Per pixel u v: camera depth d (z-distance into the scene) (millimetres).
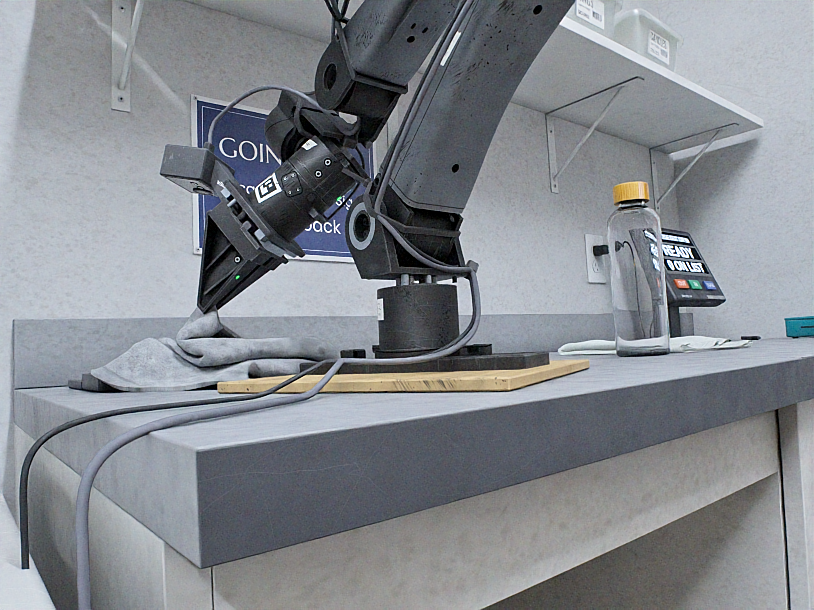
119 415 296
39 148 702
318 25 917
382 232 447
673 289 1260
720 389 402
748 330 1529
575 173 1382
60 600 402
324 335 905
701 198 1626
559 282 1308
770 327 1487
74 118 729
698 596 614
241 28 882
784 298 1461
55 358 679
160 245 784
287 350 563
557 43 1010
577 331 1301
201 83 837
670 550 640
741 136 1542
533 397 288
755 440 528
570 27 966
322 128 551
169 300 785
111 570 275
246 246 564
